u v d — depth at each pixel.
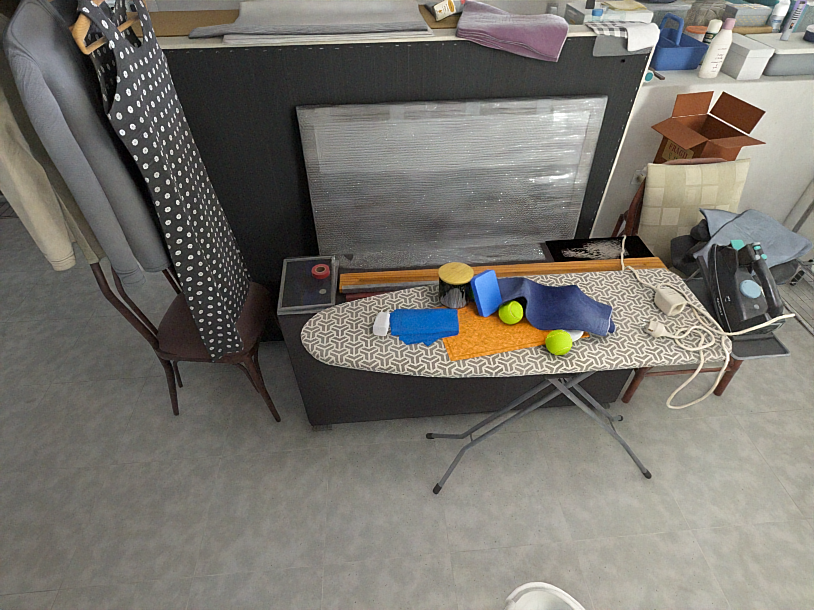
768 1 2.742
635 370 1.983
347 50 1.433
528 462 1.867
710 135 2.103
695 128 2.137
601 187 1.865
